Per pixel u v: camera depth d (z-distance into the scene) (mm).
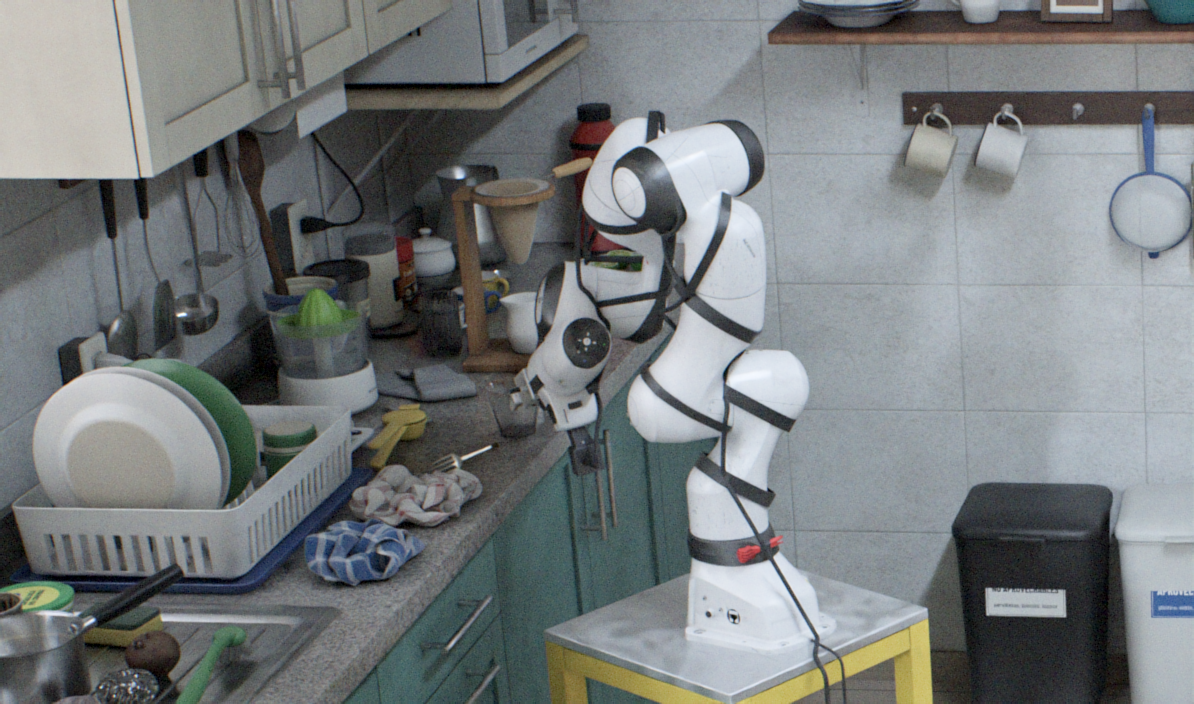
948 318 5601
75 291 4268
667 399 3975
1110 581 5759
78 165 3797
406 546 3989
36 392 4156
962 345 5618
